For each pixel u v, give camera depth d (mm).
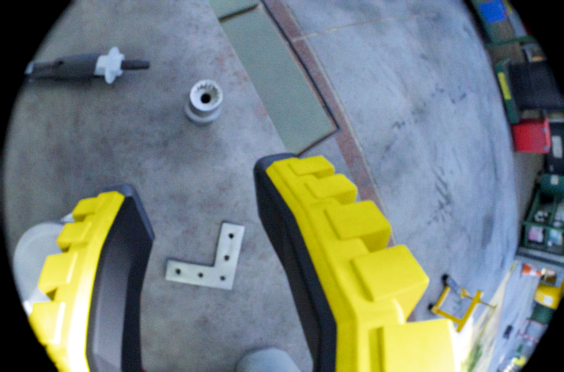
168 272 199
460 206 1712
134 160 186
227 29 875
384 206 1378
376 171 1331
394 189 1394
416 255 1538
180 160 201
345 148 1242
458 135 1636
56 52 136
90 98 162
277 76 978
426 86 1457
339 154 1233
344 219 50
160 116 190
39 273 94
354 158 1268
